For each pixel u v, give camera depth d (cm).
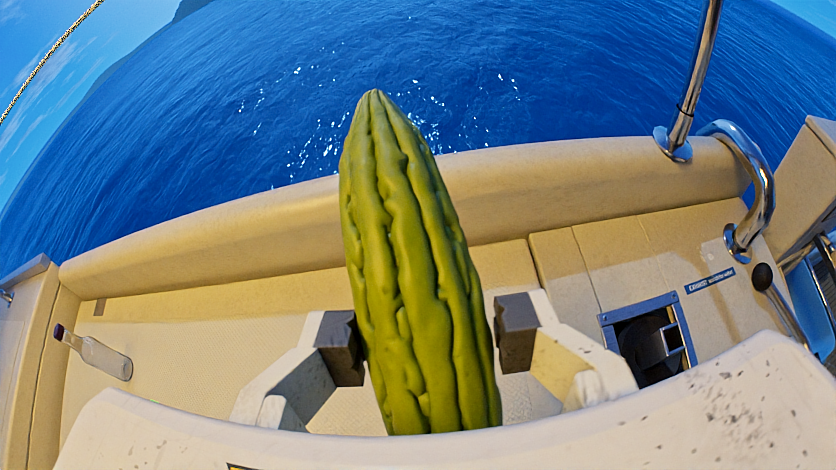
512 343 7.9
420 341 7.8
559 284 35.8
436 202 9.0
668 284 32.4
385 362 8.1
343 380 8.7
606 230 38.4
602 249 37.1
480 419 7.7
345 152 10.3
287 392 7.2
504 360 8.3
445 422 7.5
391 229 8.6
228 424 5.0
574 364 6.7
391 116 10.3
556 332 7.3
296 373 7.4
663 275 33.3
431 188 9.2
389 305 8.1
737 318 26.6
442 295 8.2
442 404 7.6
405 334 8.0
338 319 8.9
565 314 33.7
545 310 8.1
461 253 8.9
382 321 8.1
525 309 8.3
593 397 5.4
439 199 9.4
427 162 10.0
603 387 5.5
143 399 5.3
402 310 8.2
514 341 7.9
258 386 6.7
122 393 5.3
